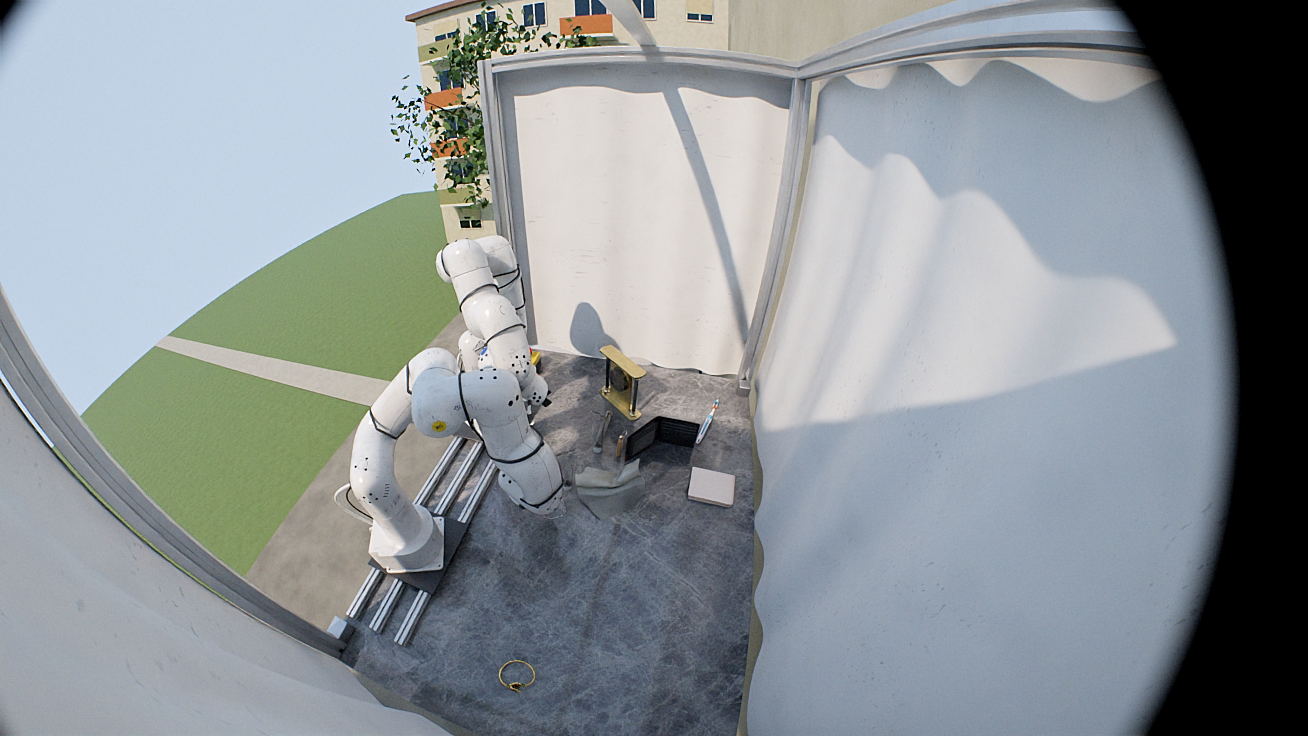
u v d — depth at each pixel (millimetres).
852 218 492
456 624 649
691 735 469
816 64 452
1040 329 137
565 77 754
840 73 396
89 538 142
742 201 834
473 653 605
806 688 348
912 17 156
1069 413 102
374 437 623
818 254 637
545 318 1283
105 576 135
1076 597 68
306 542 1679
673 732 477
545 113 837
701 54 600
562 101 799
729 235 906
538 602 686
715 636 605
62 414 155
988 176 167
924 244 296
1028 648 90
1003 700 90
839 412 499
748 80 639
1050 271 122
